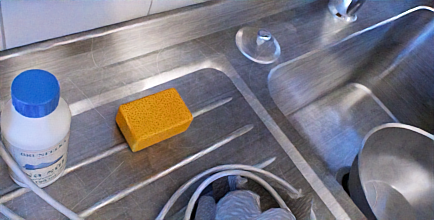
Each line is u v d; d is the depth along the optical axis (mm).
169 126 394
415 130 746
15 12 319
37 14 334
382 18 691
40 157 297
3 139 291
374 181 775
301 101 787
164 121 395
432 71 815
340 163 779
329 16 646
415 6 752
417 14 777
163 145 414
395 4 734
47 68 388
